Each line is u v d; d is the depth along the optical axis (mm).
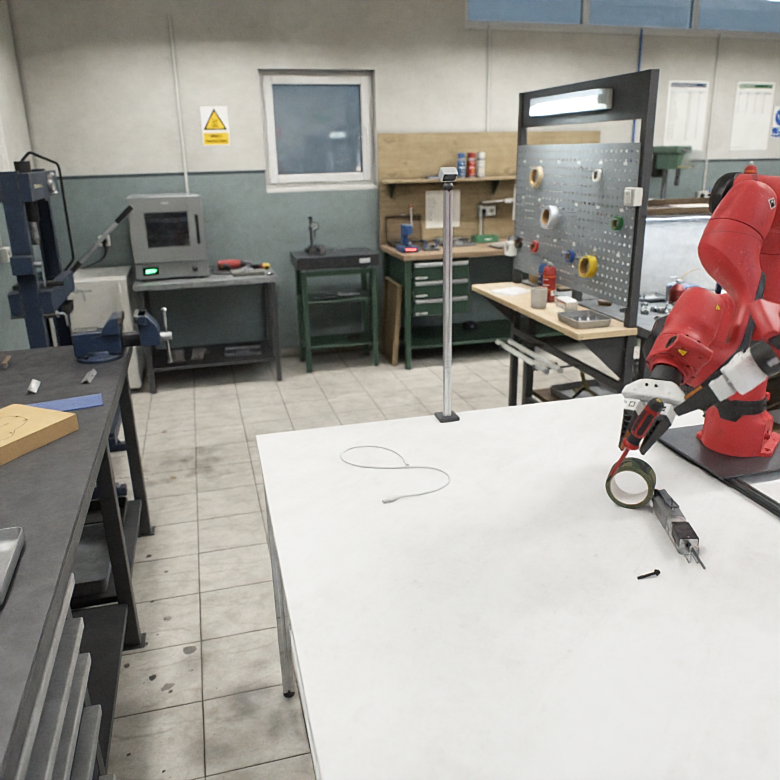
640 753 903
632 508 1515
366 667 1067
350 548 1390
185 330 5617
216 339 5707
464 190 5848
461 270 5354
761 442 1689
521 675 1044
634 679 1030
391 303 5698
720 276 1325
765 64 6280
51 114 4897
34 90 4824
